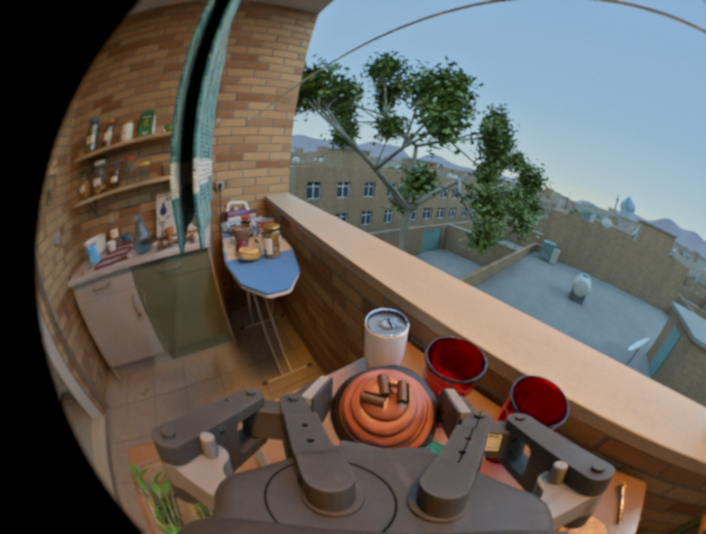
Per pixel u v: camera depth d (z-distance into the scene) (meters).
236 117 1.107
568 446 0.055
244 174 1.358
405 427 0.097
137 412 0.424
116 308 0.494
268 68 1.076
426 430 0.110
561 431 0.359
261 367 1.238
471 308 0.578
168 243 0.770
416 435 0.102
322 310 1.060
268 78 1.125
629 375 0.371
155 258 0.698
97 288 0.353
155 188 0.812
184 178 0.222
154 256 0.690
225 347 1.261
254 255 0.842
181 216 0.180
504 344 0.462
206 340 1.149
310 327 1.291
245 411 0.057
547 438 0.063
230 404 0.055
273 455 0.247
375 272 0.675
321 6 0.931
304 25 1.032
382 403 0.098
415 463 0.053
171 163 0.132
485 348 0.444
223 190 1.273
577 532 0.126
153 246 0.750
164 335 0.825
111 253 0.506
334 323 0.990
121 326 0.527
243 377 1.111
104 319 0.400
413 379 0.135
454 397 0.113
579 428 0.328
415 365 0.524
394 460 0.053
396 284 0.631
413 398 0.108
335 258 0.798
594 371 0.392
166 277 0.800
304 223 1.006
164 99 0.577
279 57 1.082
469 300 0.614
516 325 0.533
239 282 0.710
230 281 1.555
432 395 0.130
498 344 0.460
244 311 1.671
